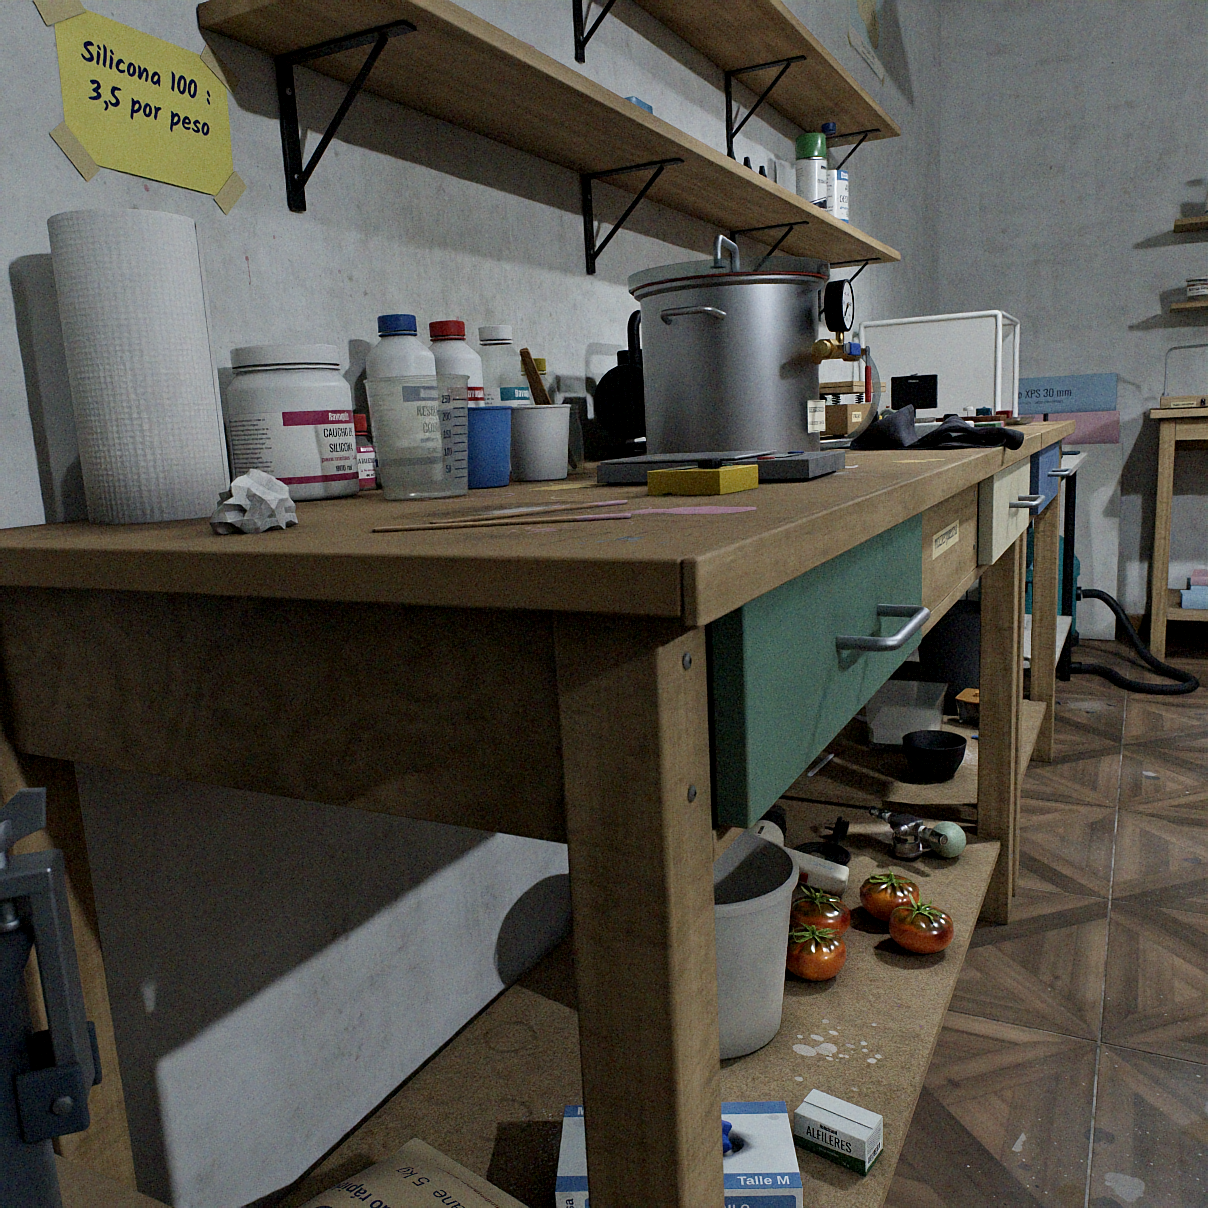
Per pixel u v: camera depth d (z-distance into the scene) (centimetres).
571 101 117.7
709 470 73.5
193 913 94.8
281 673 57.9
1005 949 173.7
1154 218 373.6
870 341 291.5
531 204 141.3
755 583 47.5
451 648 51.9
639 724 46.2
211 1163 97.9
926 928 140.2
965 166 399.3
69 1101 42.2
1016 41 383.6
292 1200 103.1
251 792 100.5
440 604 47.7
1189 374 377.4
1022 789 244.6
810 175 221.4
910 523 82.9
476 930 136.2
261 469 88.9
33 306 79.0
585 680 47.1
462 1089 119.1
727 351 109.7
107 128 83.9
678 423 113.5
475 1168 106.3
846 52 278.3
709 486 73.7
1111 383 386.7
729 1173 94.4
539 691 49.9
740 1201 92.8
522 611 49.5
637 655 45.6
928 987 135.0
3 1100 41.0
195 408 76.3
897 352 288.7
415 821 123.7
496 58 102.7
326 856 110.2
